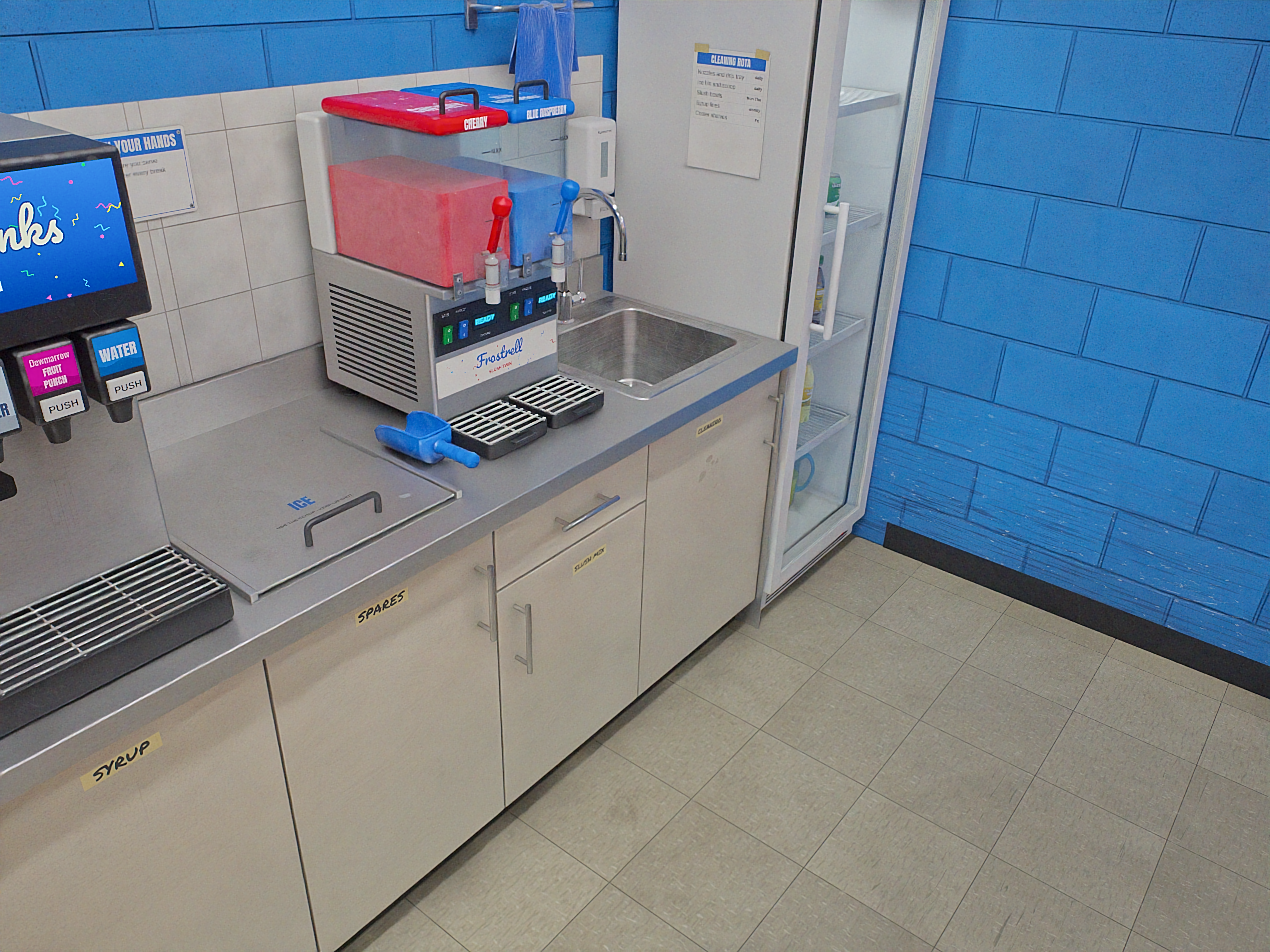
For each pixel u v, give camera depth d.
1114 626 2.925
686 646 2.621
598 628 2.233
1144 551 2.792
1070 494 2.867
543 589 2.011
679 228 2.612
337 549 1.589
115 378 1.244
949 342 2.930
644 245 2.705
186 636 1.381
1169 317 2.534
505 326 2.004
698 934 2.025
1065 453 2.832
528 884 2.118
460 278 1.792
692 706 2.621
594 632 2.225
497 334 1.993
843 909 2.088
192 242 1.829
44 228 1.129
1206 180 2.375
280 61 1.859
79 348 1.225
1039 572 3.016
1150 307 2.553
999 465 2.972
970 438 2.999
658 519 2.288
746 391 2.426
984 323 2.843
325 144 1.864
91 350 1.211
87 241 1.171
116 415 1.286
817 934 2.034
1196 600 2.750
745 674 2.742
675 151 2.532
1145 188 2.462
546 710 2.170
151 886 1.458
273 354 2.044
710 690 2.679
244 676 1.469
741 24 2.293
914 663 2.807
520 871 2.146
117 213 1.188
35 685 1.228
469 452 1.810
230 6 1.753
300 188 1.970
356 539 1.616
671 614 2.494
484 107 1.766
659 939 2.012
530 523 1.905
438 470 1.855
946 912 2.090
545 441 1.974
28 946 1.326
